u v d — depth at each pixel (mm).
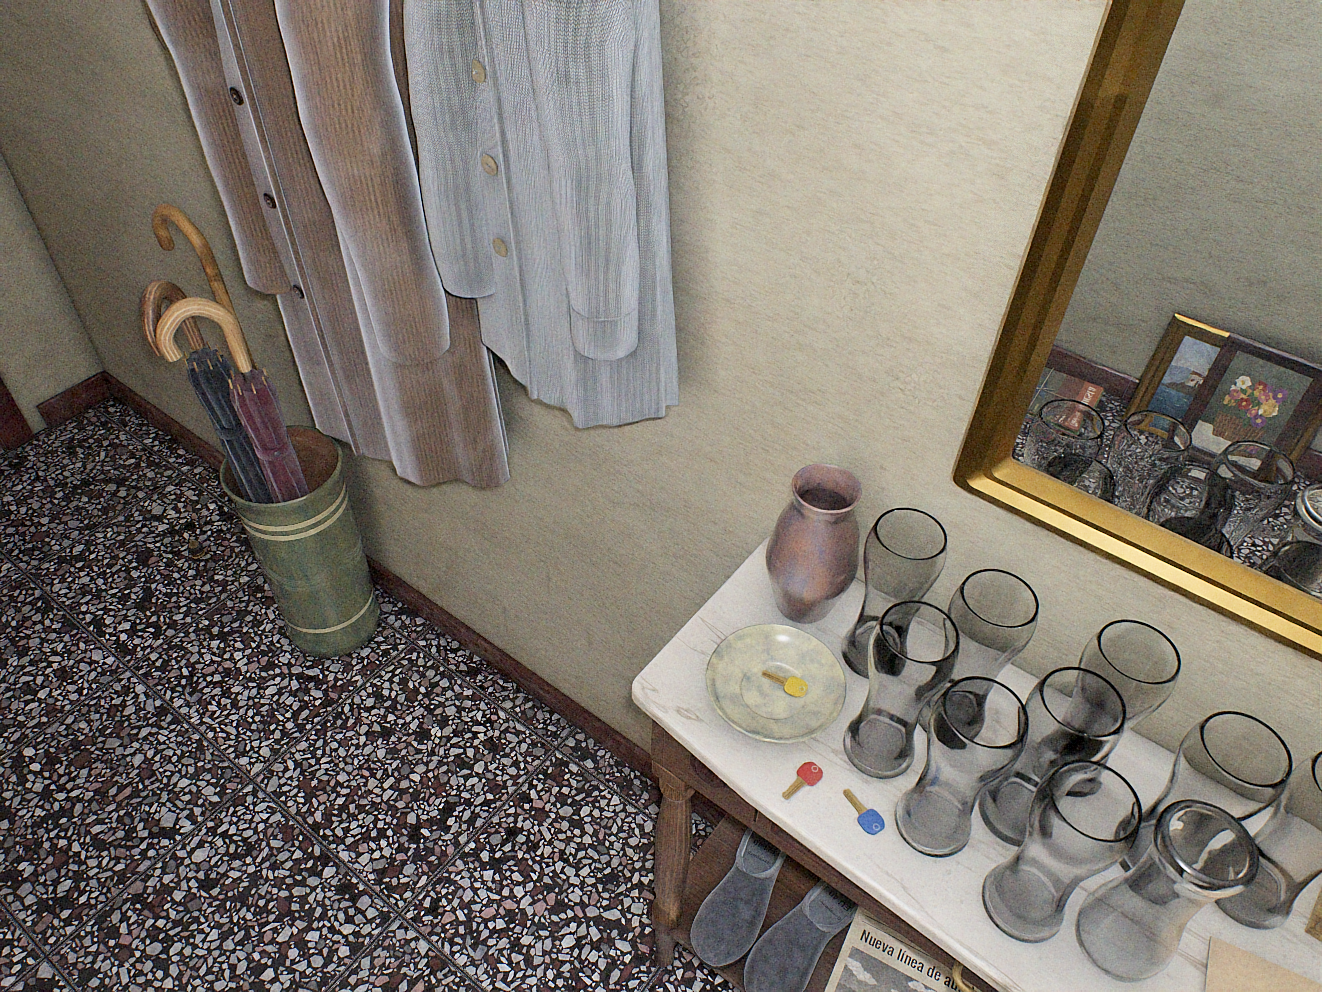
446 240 1026
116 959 1612
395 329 1147
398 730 1917
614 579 1533
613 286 947
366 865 1730
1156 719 1009
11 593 2130
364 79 946
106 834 1759
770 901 1511
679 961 1628
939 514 1034
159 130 1624
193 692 1967
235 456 1705
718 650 1063
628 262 939
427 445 1331
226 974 1599
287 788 1828
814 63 832
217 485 2371
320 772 1852
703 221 1007
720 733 1021
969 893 910
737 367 1097
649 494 1343
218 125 1132
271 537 1758
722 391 1135
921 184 834
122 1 1467
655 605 1501
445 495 1734
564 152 857
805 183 905
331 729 1916
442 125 933
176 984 1587
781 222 947
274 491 1709
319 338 1302
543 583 1692
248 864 1726
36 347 2388
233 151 1155
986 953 873
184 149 1608
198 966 1607
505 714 1947
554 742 1907
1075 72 710
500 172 965
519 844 1762
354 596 1951
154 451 2448
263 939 1639
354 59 930
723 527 1282
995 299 852
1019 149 766
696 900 1509
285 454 1651
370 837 1765
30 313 2339
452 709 1953
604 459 1363
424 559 1955
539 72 811
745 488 1209
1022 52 725
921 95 790
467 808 1808
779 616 1129
